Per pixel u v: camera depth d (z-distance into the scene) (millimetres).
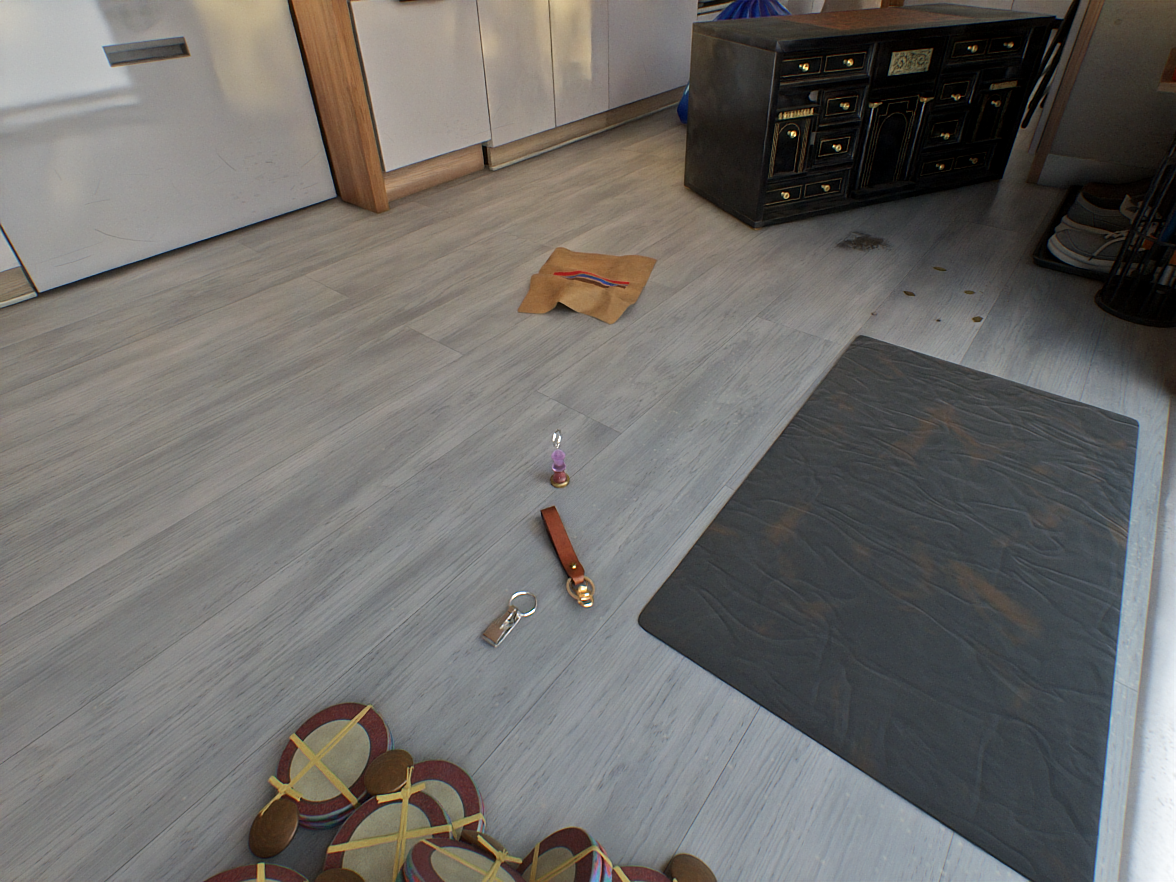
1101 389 1081
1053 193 1841
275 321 1317
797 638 712
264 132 1672
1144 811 570
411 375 1150
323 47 1609
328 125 1755
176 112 1505
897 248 1554
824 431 998
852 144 1689
